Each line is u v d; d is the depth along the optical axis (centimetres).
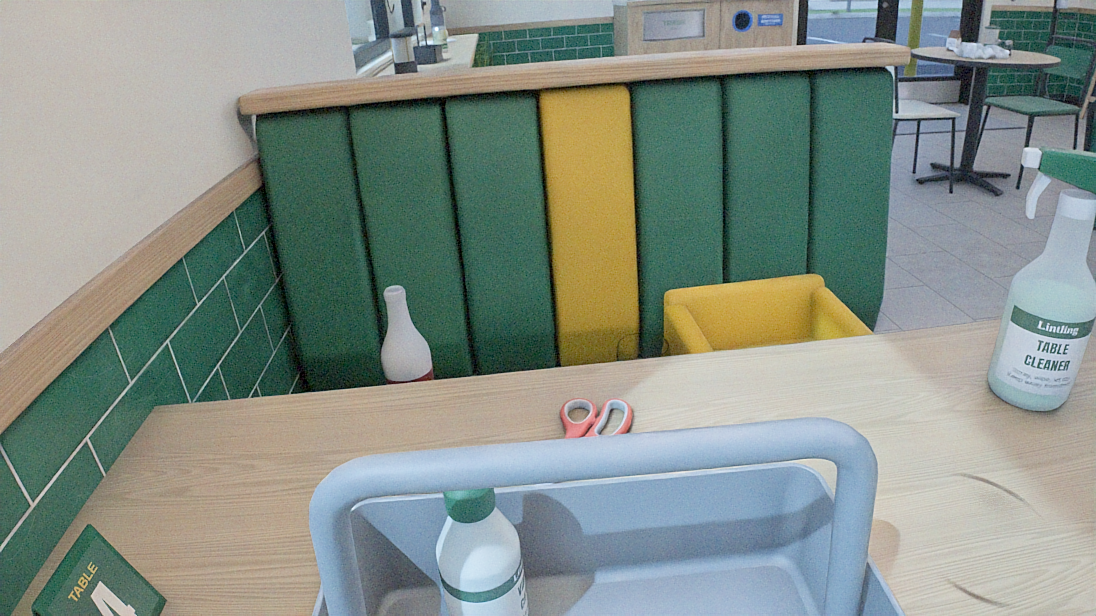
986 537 48.2
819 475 44.0
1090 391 63.4
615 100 111.4
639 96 111.9
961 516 50.6
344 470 29.3
